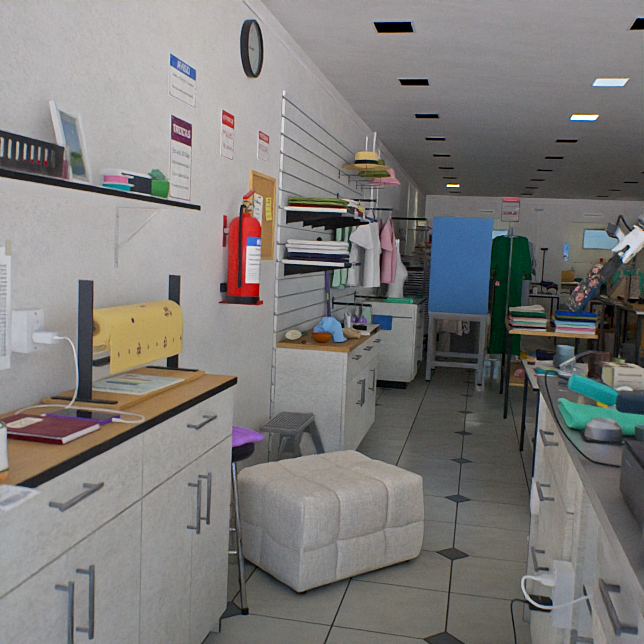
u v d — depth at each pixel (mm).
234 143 3414
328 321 4495
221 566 2520
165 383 2252
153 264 2645
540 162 9241
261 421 4146
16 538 1348
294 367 4271
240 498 3185
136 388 2154
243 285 3282
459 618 2781
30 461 1457
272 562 3003
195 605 2293
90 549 1621
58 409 1915
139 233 2521
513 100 5706
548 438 2308
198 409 2215
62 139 1834
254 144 3709
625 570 1060
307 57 4663
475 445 5363
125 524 1782
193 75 2888
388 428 5770
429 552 3391
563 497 1870
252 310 3850
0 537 1301
